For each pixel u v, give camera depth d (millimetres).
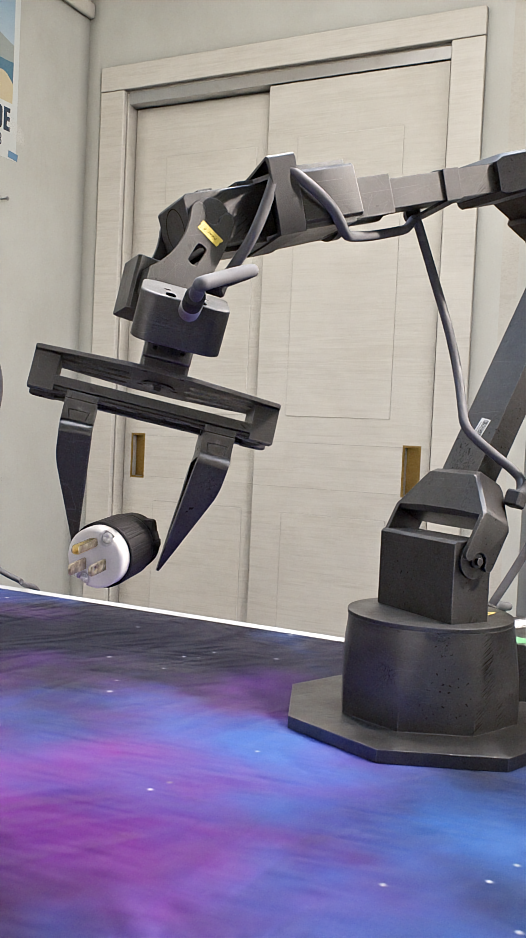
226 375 2598
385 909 412
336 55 2371
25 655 836
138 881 427
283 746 622
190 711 691
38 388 547
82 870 435
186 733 640
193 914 400
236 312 2580
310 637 965
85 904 405
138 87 2646
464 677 630
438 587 658
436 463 2274
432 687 632
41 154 2580
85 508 2774
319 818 507
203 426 560
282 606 2492
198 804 519
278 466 2492
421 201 642
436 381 2271
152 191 2700
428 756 594
